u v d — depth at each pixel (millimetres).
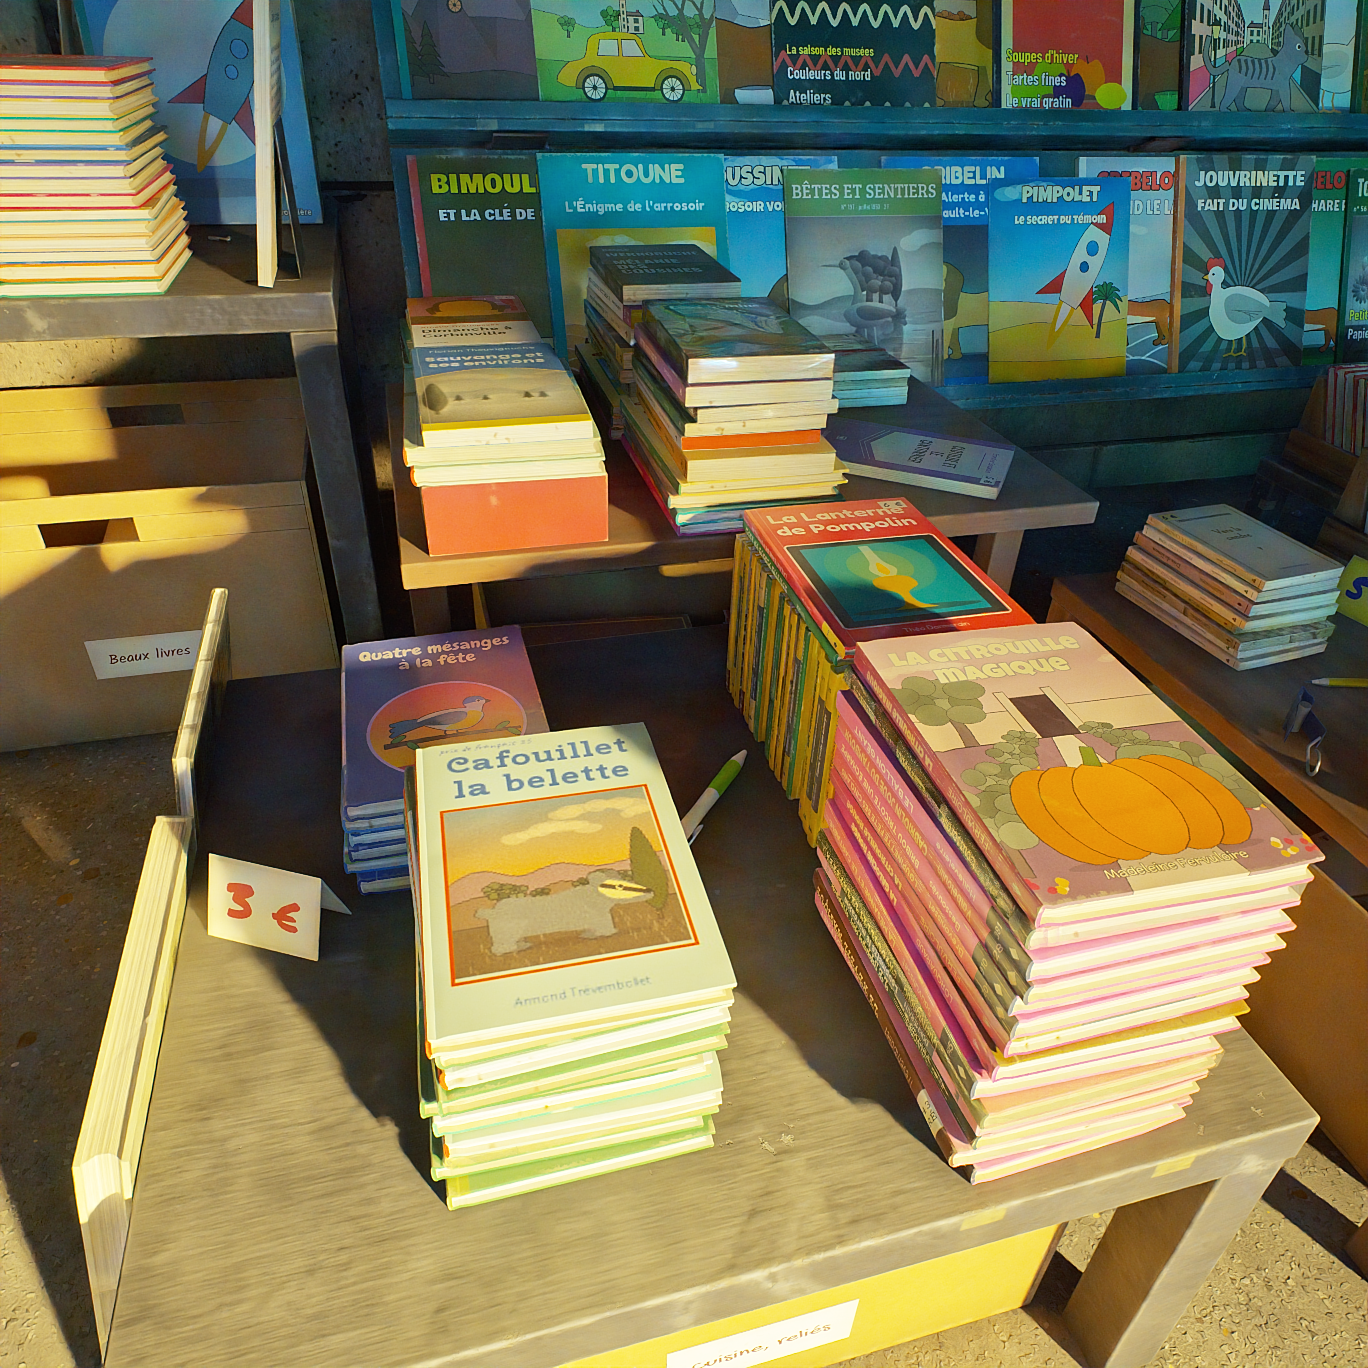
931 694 470
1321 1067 794
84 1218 448
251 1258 427
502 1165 449
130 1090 466
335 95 1254
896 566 647
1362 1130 764
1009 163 1270
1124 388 1341
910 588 622
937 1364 653
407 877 604
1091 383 1327
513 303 965
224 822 650
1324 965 779
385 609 1437
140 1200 446
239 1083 495
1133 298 1353
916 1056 490
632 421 835
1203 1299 692
